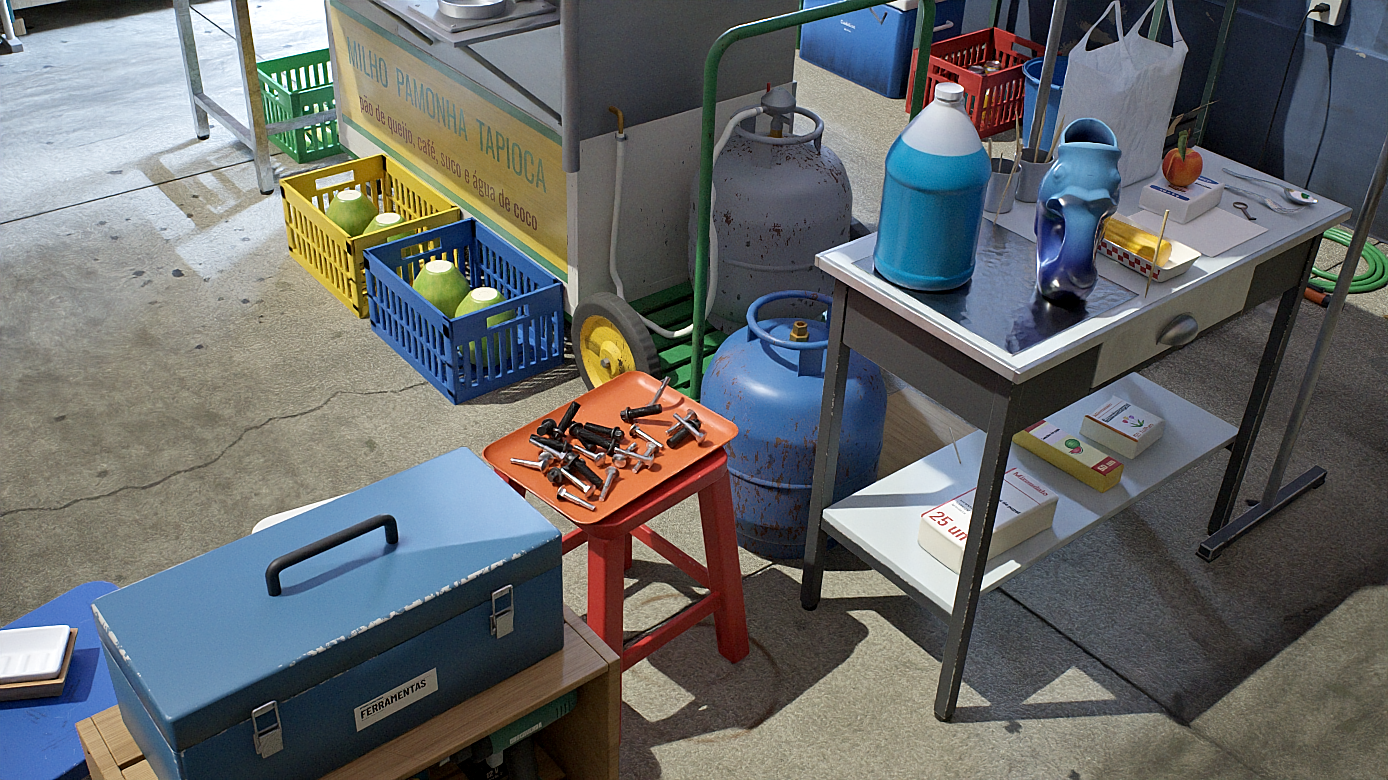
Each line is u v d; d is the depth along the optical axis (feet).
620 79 9.471
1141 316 6.742
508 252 10.717
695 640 8.183
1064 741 7.627
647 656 8.058
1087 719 7.769
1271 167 13.527
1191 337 7.218
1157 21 12.369
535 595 5.100
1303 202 7.767
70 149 13.540
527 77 9.719
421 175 11.623
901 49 15.063
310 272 11.640
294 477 9.340
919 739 7.602
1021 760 7.502
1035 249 7.241
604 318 9.704
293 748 4.637
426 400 10.158
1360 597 8.710
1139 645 8.280
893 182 6.621
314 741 4.688
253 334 10.828
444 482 5.264
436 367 10.200
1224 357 11.067
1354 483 9.716
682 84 9.855
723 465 7.229
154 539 8.758
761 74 10.313
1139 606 8.569
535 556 4.998
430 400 10.160
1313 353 8.601
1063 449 8.319
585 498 6.914
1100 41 14.623
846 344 7.301
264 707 4.420
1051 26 9.364
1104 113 7.464
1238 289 7.533
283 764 4.641
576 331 9.998
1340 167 12.965
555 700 5.426
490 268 11.071
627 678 7.906
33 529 8.795
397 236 11.178
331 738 4.736
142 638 4.517
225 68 15.449
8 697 5.639
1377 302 11.917
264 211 12.581
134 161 13.363
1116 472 8.190
